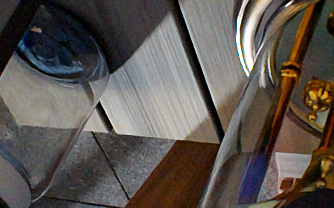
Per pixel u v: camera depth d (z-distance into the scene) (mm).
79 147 1745
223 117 555
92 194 1905
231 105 540
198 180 616
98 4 507
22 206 467
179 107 565
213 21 480
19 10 57
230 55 499
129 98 580
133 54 536
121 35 524
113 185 1828
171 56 522
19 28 56
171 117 579
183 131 588
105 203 1917
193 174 619
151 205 606
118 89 576
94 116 618
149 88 560
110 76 566
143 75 550
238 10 429
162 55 525
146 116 590
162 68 536
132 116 597
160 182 621
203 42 499
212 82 528
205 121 567
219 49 498
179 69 530
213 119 564
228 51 497
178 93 552
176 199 605
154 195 613
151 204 607
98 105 608
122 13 506
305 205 86
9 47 54
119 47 535
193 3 474
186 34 506
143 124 601
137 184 1781
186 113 568
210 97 553
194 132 583
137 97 575
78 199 1955
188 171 622
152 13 495
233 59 501
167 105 569
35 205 2082
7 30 55
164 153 1632
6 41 54
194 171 621
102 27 525
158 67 537
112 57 547
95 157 1754
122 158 1713
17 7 57
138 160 1694
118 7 502
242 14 425
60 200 2000
